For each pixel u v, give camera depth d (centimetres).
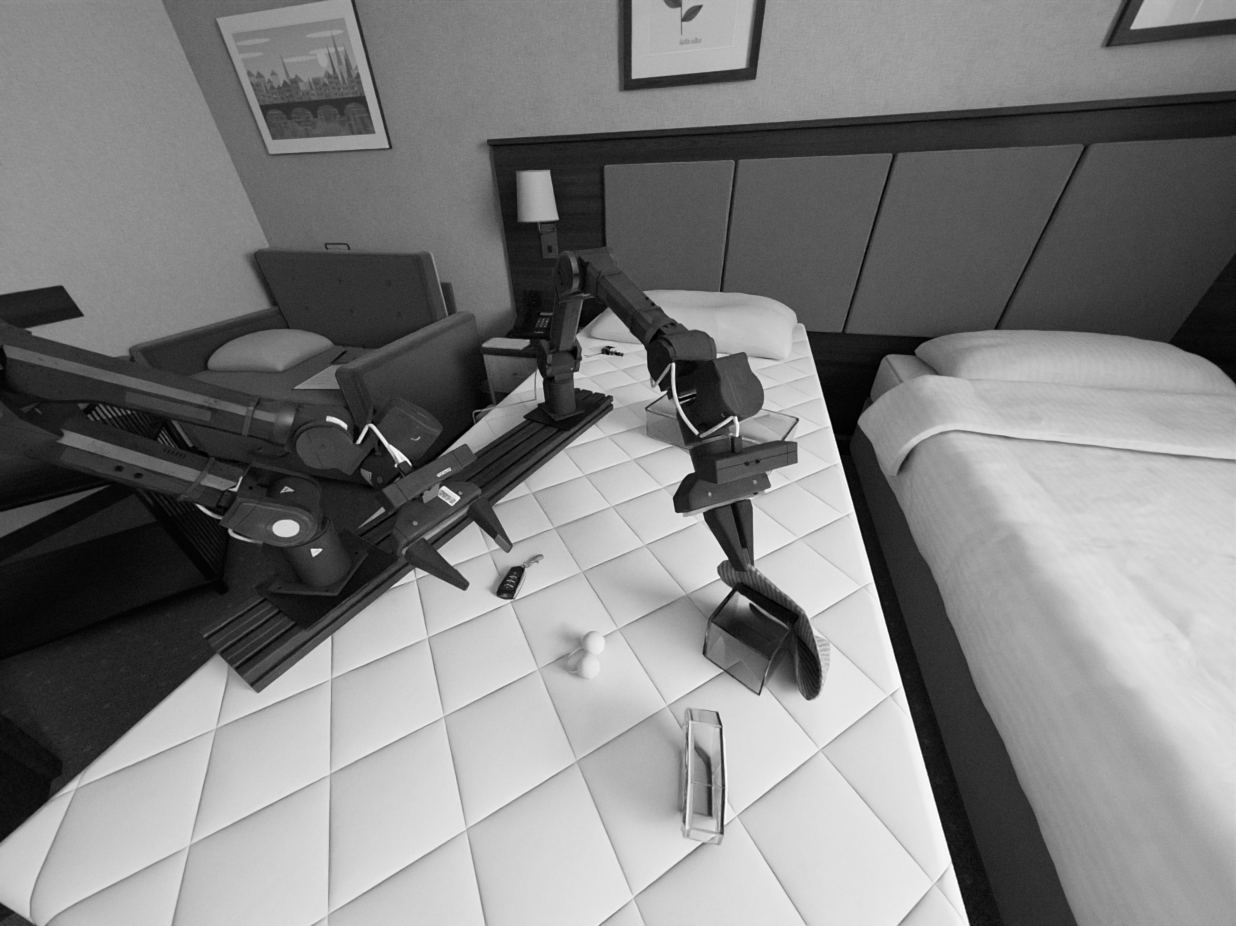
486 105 171.0
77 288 172.6
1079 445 104.3
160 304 197.4
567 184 175.9
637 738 46.9
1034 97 129.4
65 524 178.1
